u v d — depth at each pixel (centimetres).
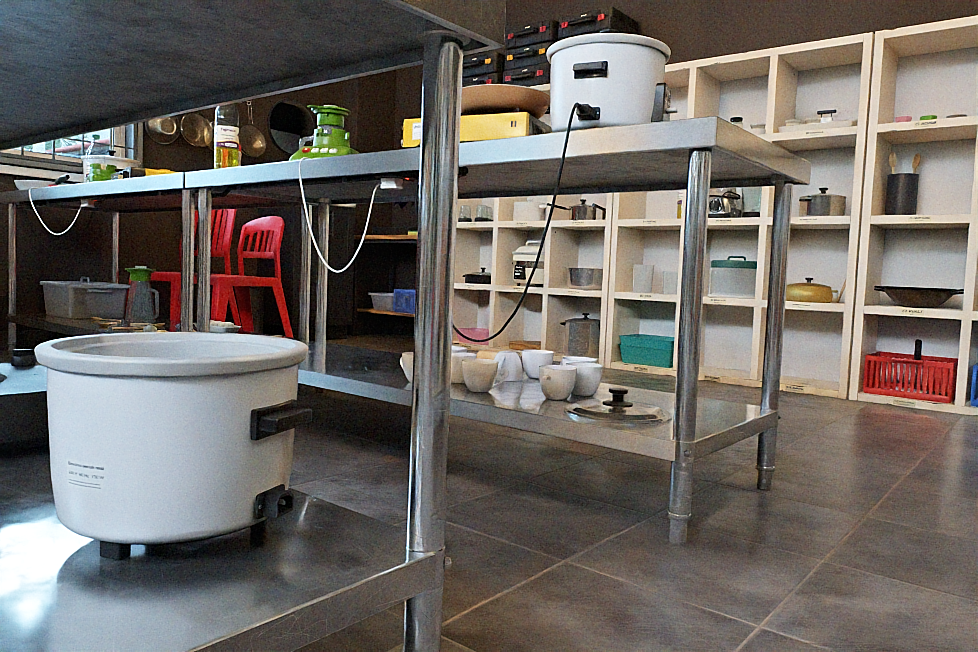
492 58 447.2
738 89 384.7
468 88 179.4
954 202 324.9
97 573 70.1
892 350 341.9
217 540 79.6
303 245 289.7
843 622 109.4
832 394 329.3
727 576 124.7
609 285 400.3
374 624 103.0
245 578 70.3
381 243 539.2
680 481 137.5
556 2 456.7
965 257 322.8
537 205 441.5
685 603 113.7
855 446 230.3
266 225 396.7
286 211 464.2
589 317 445.8
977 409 294.7
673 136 133.8
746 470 195.5
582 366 191.3
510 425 162.7
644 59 153.2
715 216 369.2
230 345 91.7
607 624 105.8
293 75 100.1
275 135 488.8
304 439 210.0
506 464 191.7
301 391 289.1
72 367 68.4
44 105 127.2
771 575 125.9
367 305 542.8
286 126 494.9
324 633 67.4
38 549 75.2
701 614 110.1
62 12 78.0
